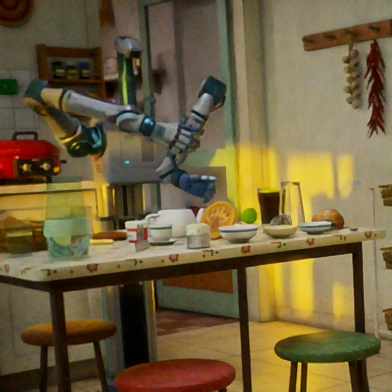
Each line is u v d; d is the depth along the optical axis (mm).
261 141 5442
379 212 4821
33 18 4506
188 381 2184
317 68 5051
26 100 3074
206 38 5816
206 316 5839
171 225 2549
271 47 5332
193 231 2402
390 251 4405
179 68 5760
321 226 2656
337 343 2525
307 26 5070
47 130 4598
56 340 2189
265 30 5355
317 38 4993
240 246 2434
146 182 3468
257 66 5379
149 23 6307
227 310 5705
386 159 4733
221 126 5811
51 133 4613
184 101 6097
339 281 5132
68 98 3033
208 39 5519
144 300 3704
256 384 4042
